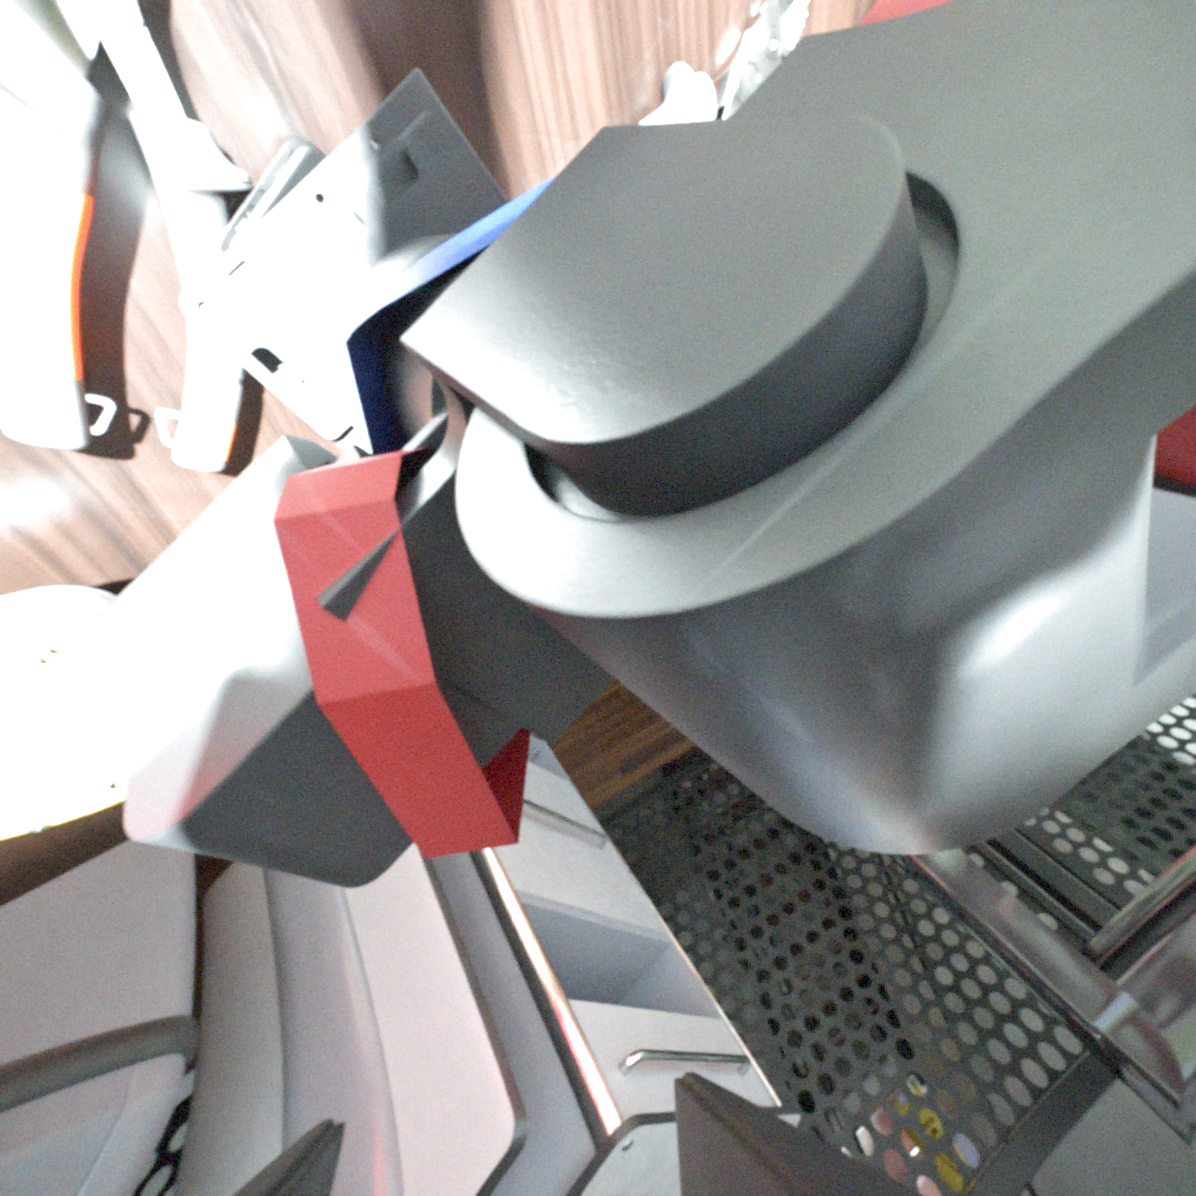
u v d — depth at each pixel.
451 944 0.718
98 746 0.104
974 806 0.076
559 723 0.119
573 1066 0.682
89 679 0.107
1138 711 0.079
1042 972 0.772
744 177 0.057
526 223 0.078
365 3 0.274
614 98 0.330
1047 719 0.068
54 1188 0.577
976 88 0.056
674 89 0.329
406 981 0.725
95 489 0.299
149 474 0.305
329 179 0.176
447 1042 0.664
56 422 0.260
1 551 0.296
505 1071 0.622
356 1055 0.697
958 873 0.853
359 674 0.089
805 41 0.077
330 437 0.210
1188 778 1.615
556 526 0.056
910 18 0.067
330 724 0.095
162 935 0.700
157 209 0.269
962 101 0.057
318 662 0.089
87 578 0.314
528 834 1.021
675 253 0.056
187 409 0.280
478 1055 0.640
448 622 0.096
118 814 0.375
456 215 0.187
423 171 0.180
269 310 0.181
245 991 0.848
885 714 0.056
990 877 0.834
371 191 0.181
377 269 0.173
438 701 0.091
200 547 0.110
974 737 0.063
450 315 0.075
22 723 0.275
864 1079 6.035
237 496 0.113
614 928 0.993
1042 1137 1.188
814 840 1.609
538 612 0.055
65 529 0.301
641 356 0.051
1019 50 0.056
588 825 1.267
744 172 0.057
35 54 0.234
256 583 0.105
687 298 0.052
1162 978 0.741
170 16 0.256
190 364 0.275
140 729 0.104
